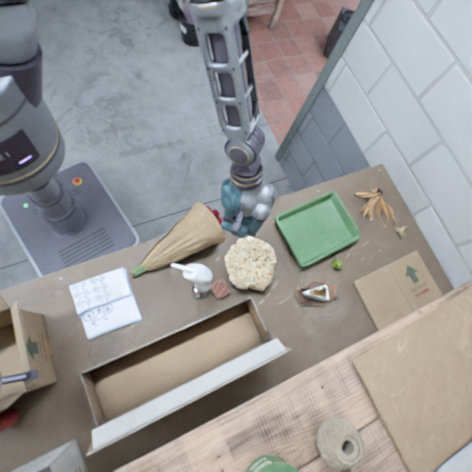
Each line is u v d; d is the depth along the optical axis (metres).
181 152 2.350
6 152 0.878
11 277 1.869
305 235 1.325
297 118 2.057
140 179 2.221
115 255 1.151
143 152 2.289
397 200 1.483
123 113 2.354
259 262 1.139
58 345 1.027
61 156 1.116
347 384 0.596
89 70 2.410
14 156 0.909
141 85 2.461
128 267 1.147
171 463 0.502
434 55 1.159
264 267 1.143
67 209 1.526
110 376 1.027
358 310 1.274
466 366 0.644
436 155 1.287
